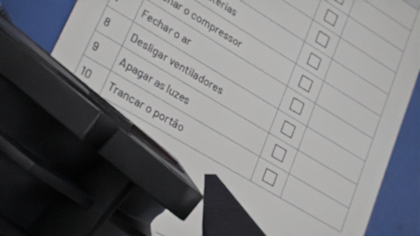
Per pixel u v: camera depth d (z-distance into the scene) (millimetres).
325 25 584
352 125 580
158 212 132
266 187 547
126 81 519
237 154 542
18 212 114
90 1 517
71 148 111
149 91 524
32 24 501
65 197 115
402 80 603
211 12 549
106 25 519
